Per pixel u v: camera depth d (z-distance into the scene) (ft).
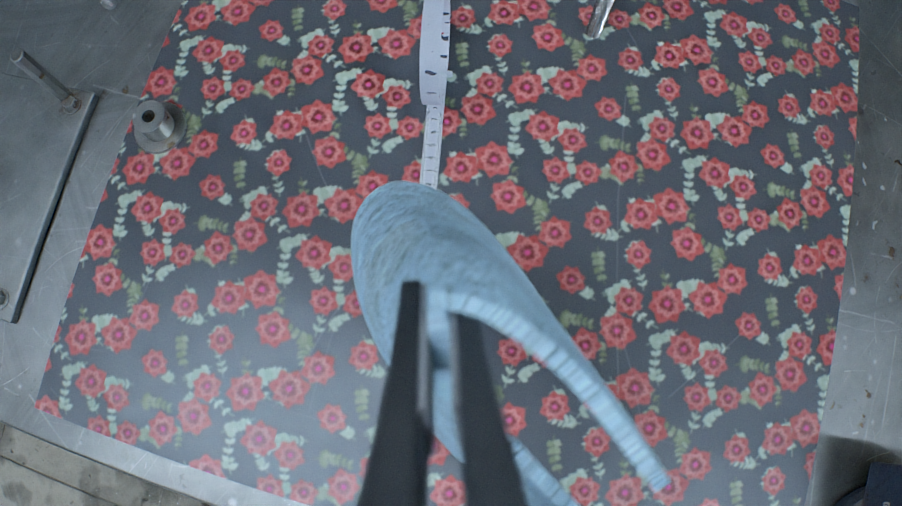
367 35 1.638
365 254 0.647
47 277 1.515
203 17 1.656
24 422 1.438
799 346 1.467
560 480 1.409
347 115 1.591
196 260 1.517
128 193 1.553
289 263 1.514
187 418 1.439
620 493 1.402
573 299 1.494
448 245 0.442
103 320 1.486
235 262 1.515
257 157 1.570
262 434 1.432
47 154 1.549
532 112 1.591
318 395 1.451
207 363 1.466
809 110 1.596
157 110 1.513
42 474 4.094
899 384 1.449
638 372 1.458
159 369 1.462
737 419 1.433
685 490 1.401
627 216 1.535
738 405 1.440
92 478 4.090
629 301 1.493
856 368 1.459
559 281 1.503
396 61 1.622
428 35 1.346
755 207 1.540
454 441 0.649
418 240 0.491
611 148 1.571
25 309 1.498
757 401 1.441
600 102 1.597
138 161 1.571
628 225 1.531
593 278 1.505
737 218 1.534
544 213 1.537
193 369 1.463
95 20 1.667
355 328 1.482
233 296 1.498
